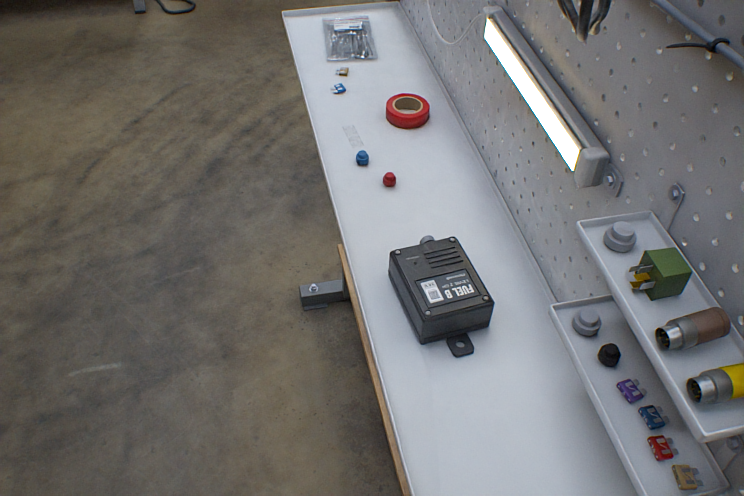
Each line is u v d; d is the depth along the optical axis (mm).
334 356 1674
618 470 628
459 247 759
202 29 2751
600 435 652
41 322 1722
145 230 1957
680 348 454
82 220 1979
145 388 1598
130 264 1866
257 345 1691
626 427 535
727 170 454
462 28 929
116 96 2415
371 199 876
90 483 1433
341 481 1453
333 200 857
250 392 1599
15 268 1845
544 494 610
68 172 2125
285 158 2194
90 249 1901
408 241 826
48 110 2350
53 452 1479
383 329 734
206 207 2028
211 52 2630
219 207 2030
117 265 1862
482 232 839
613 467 630
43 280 1818
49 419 1534
